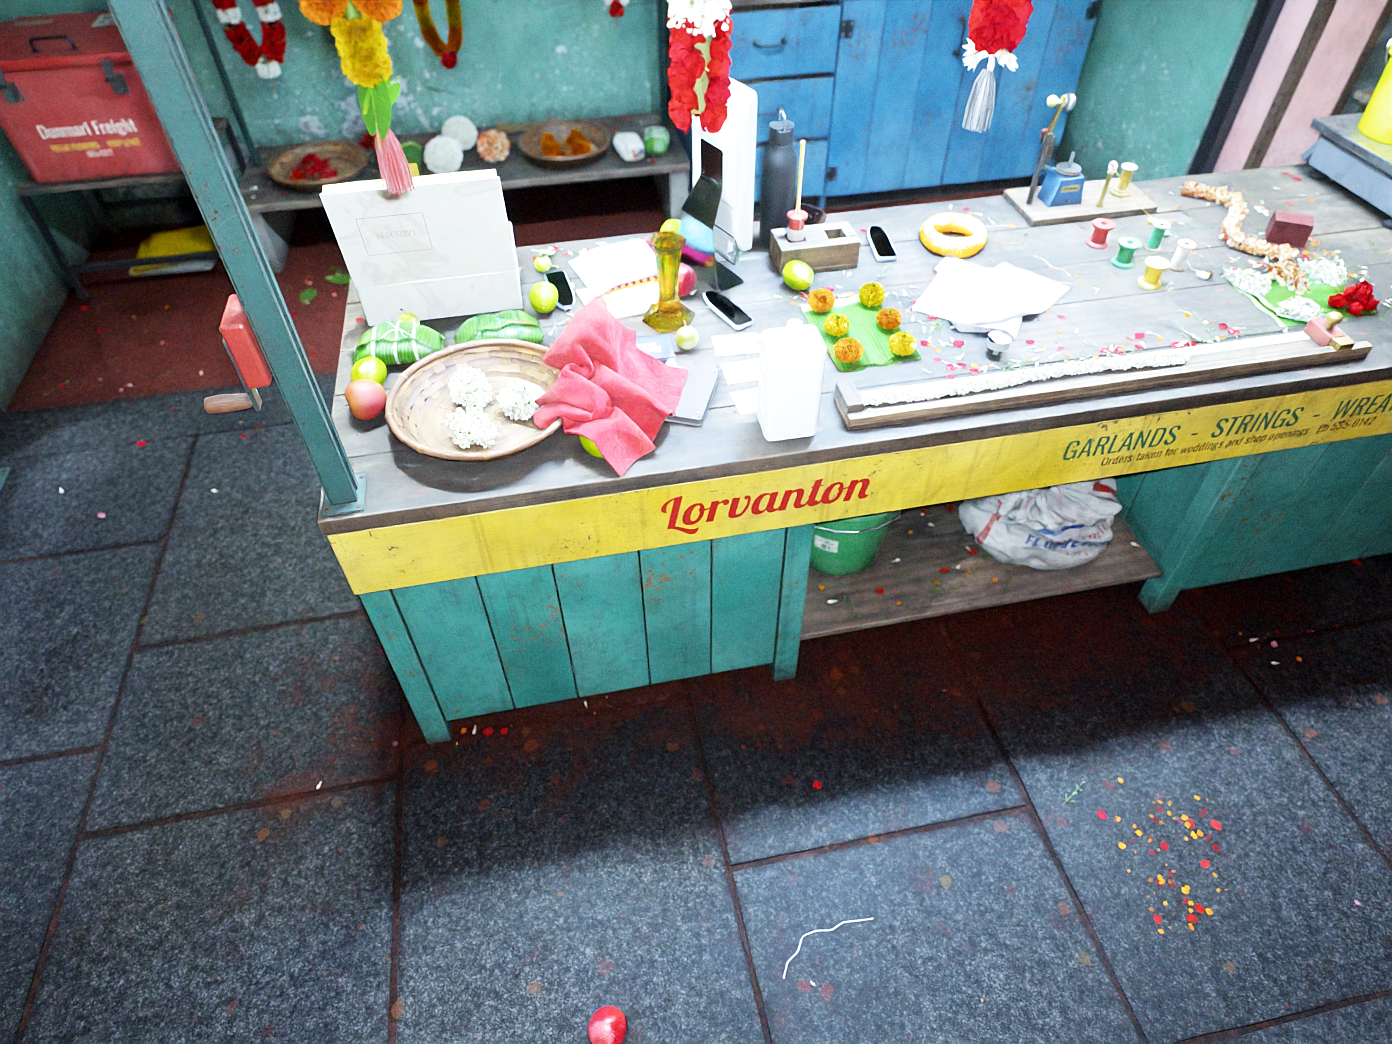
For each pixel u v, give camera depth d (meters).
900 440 1.489
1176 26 2.866
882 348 1.649
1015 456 1.580
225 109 3.230
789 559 1.687
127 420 2.637
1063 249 1.911
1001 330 1.697
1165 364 1.595
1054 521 1.908
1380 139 1.981
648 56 3.399
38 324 2.913
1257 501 1.881
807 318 1.722
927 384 1.563
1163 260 1.780
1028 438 1.553
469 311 1.739
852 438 1.484
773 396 1.405
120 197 3.371
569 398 1.424
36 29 2.760
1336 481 1.889
